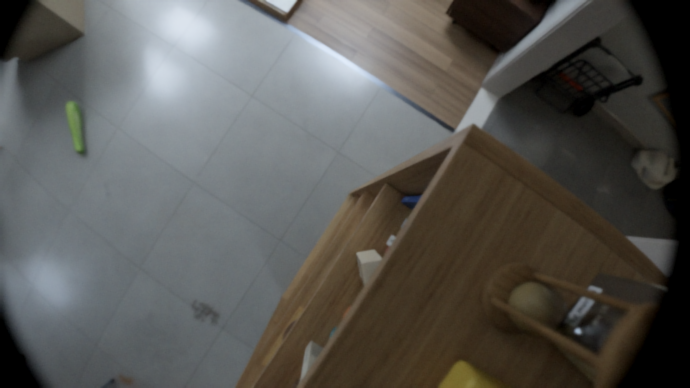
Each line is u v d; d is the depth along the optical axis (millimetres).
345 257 606
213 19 1795
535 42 1241
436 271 230
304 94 1766
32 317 1688
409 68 1775
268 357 928
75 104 1702
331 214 1727
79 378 1667
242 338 1687
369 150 1747
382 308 229
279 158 1745
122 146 1751
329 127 1755
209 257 1714
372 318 228
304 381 232
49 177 1741
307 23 1792
